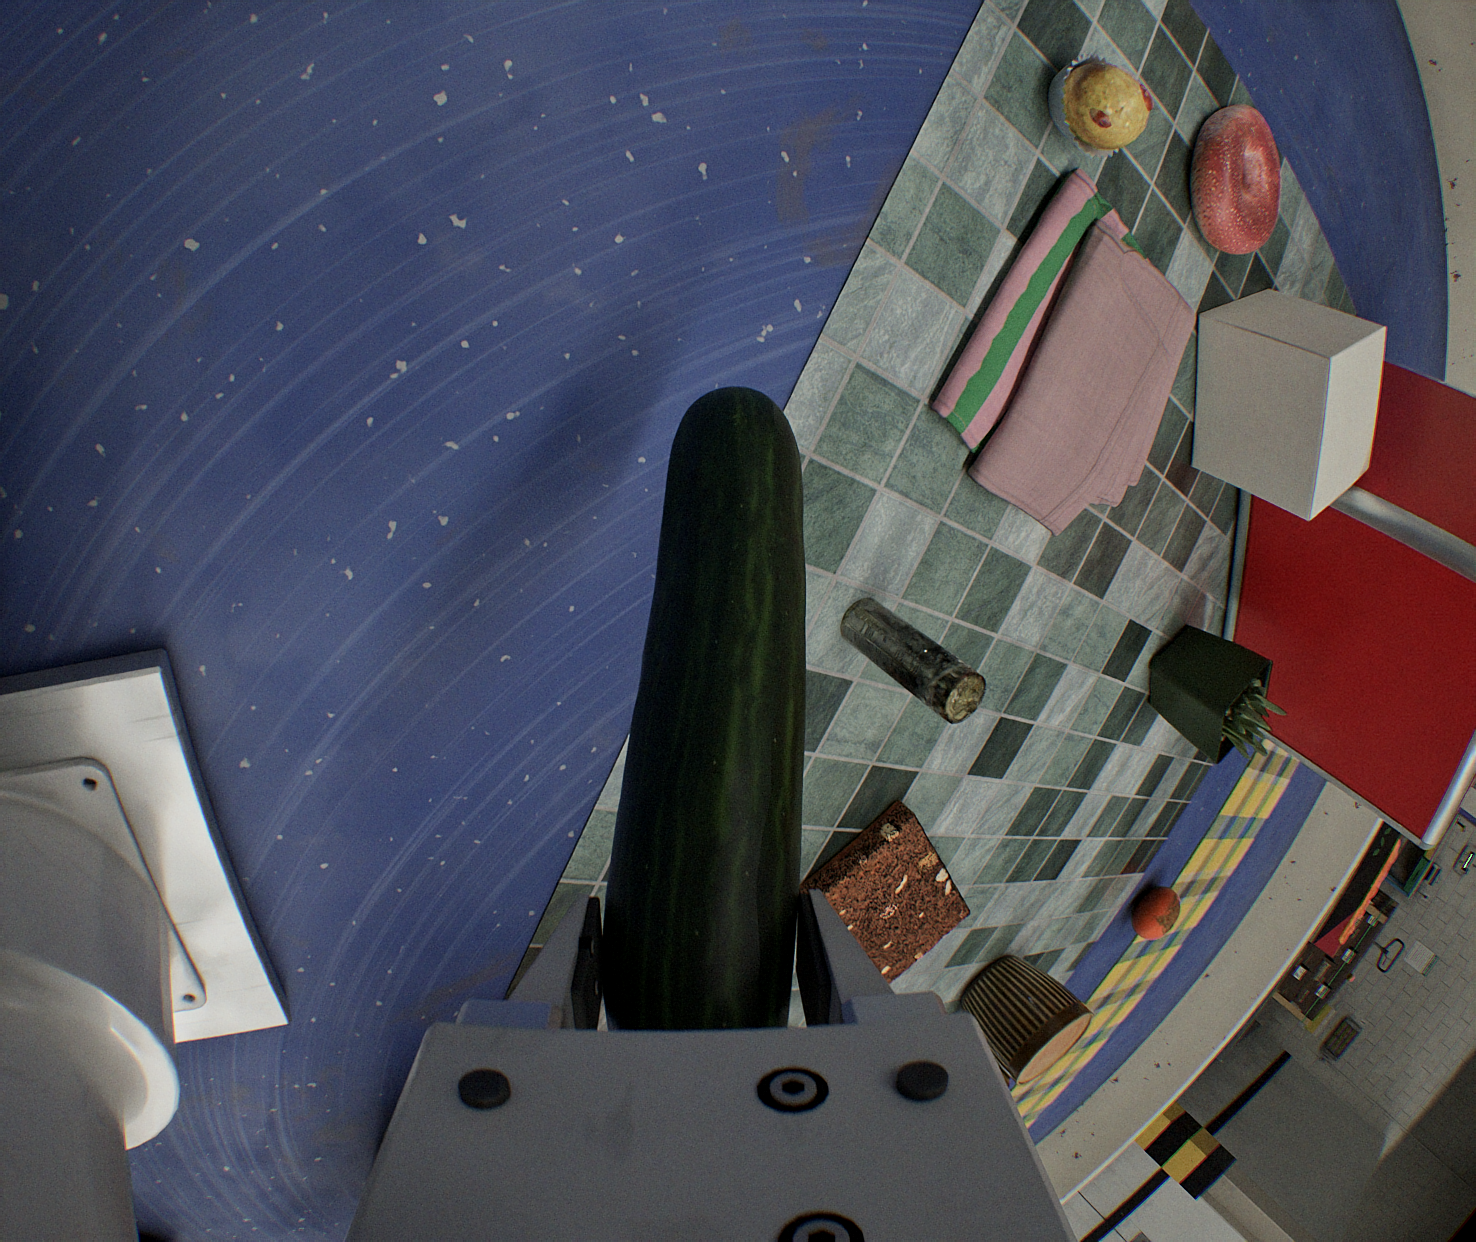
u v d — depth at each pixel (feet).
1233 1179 12.789
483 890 1.153
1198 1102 21.651
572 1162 0.245
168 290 0.654
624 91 0.780
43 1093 0.484
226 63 0.580
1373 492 1.381
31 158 0.517
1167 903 2.437
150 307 0.651
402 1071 1.243
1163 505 1.562
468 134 0.731
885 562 1.241
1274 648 1.783
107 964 0.631
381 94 0.671
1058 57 0.992
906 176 0.976
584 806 1.173
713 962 0.462
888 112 0.926
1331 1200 17.181
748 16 0.794
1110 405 1.262
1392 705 1.474
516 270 0.821
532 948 1.245
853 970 0.431
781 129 0.878
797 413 1.057
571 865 1.206
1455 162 1.745
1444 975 22.373
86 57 0.500
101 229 0.591
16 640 0.695
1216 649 1.717
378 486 0.850
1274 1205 12.020
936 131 0.964
